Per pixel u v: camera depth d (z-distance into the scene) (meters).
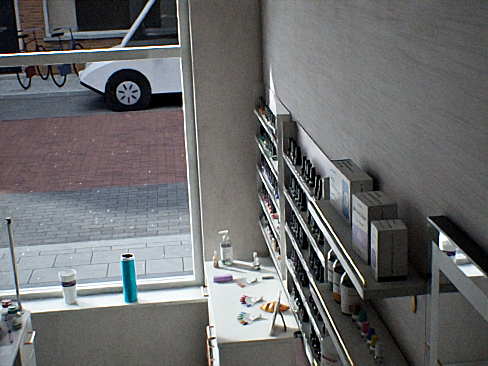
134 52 4.028
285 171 3.107
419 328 1.671
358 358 1.794
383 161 1.864
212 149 4.108
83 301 4.259
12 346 3.490
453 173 1.406
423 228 1.598
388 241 1.579
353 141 2.154
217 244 4.249
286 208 3.148
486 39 1.223
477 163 1.293
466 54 1.307
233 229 4.237
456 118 1.373
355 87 2.089
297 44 2.943
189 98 4.121
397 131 1.733
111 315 4.289
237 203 4.201
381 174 1.890
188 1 3.970
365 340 1.863
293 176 3.080
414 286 1.579
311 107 2.746
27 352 3.722
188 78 4.093
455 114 1.376
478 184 1.295
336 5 2.247
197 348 4.398
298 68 2.958
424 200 1.579
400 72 1.681
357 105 2.080
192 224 4.304
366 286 1.578
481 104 1.259
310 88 2.740
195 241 4.332
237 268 4.039
